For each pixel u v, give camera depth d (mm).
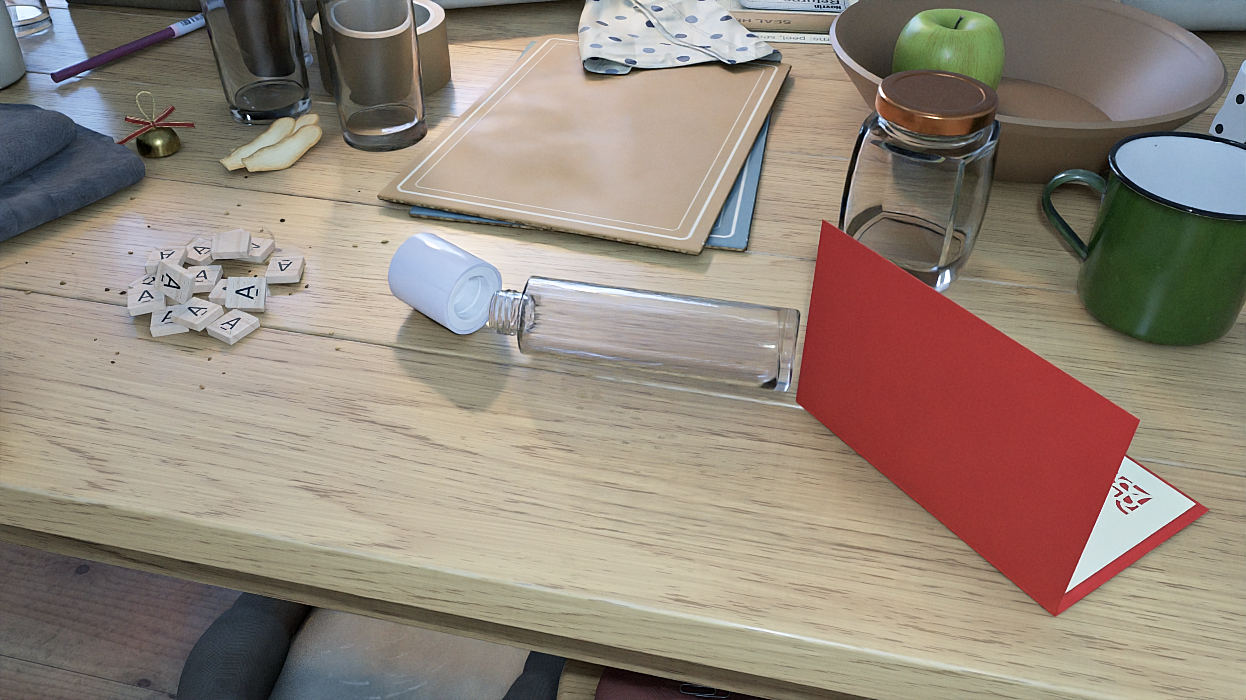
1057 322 537
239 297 540
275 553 425
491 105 731
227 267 579
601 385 496
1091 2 752
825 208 632
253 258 582
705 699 645
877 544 415
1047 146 602
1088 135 587
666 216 607
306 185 655
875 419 436
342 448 460
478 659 1177
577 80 766
